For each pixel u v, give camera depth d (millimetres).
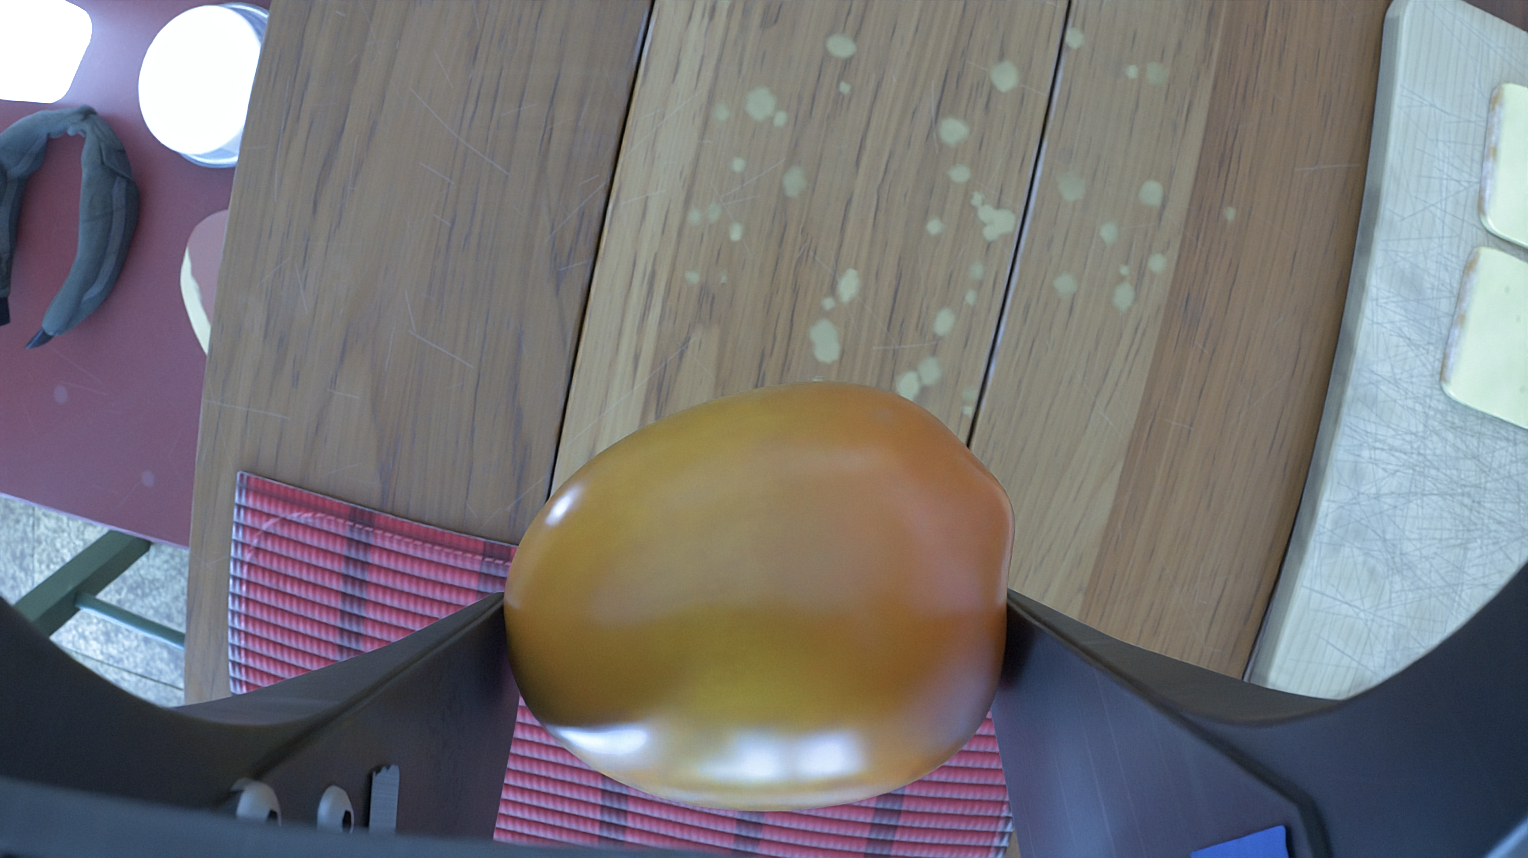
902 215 351
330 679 101
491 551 370
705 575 121
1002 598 130
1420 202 334
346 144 345
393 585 372
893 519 121
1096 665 107
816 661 119
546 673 131
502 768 143
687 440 131
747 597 119
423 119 344
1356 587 362
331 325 357
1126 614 380
